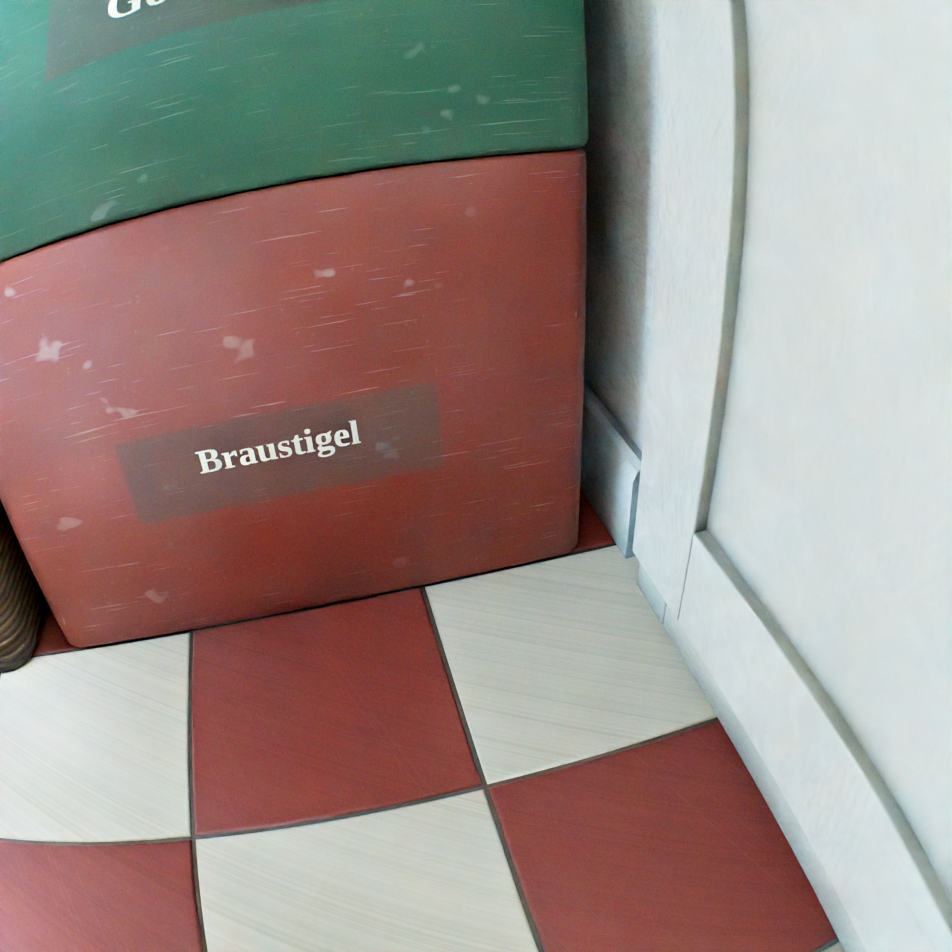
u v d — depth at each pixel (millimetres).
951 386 185
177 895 335
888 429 220
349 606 520
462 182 378
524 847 362
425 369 436
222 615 501
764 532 315
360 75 331
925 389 197
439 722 435
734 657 345
